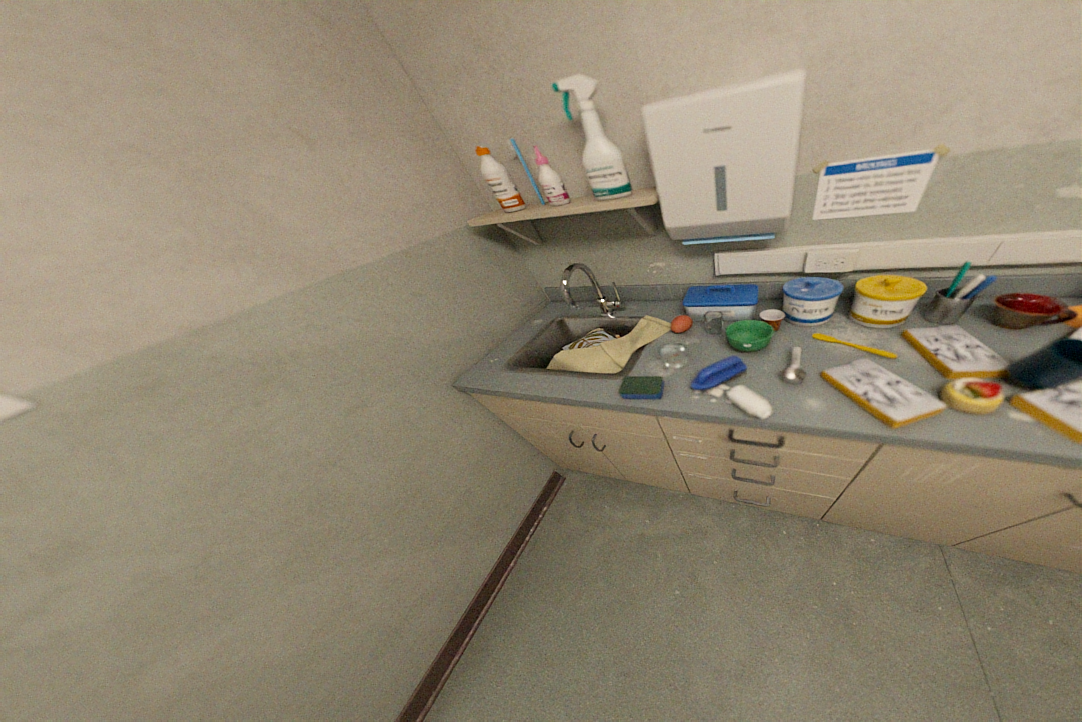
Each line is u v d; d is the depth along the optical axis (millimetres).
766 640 917
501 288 1070
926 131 606
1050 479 544
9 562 390
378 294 736
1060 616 859
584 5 587
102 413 438
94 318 428
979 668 809
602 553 1184
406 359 804
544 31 630
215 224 514
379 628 793
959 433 525
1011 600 900
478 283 984
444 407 910
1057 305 659
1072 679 770
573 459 1262
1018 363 553
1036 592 905
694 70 620
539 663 958
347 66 653
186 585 515
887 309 734
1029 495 604
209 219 509
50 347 403
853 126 627
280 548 615
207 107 499
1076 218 654
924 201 697
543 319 1150
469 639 1031
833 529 1122
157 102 459
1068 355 529
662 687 874
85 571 436
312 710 680
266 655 608
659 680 886
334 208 651
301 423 629
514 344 1032
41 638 412
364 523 745
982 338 697
